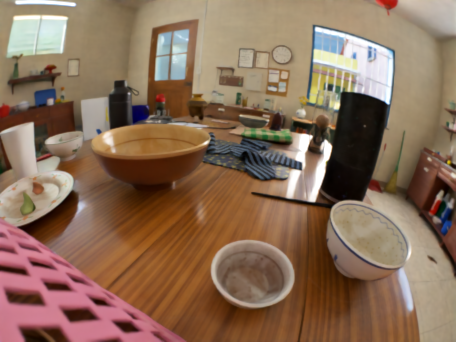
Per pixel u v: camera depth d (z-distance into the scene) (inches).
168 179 9.27
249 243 6.24
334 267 6.17
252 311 4.67
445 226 29.59
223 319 4.38
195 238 7.81
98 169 13.07
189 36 98.11
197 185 12.32
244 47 89.47
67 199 8.83
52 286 3.82
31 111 55.65
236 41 89.53
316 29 70.85
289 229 8.71
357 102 8.59
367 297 4.30
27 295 2.84
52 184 9.47
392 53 52.49
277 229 8.70
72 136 15.67
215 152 18.06
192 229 8.34
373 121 8.18
